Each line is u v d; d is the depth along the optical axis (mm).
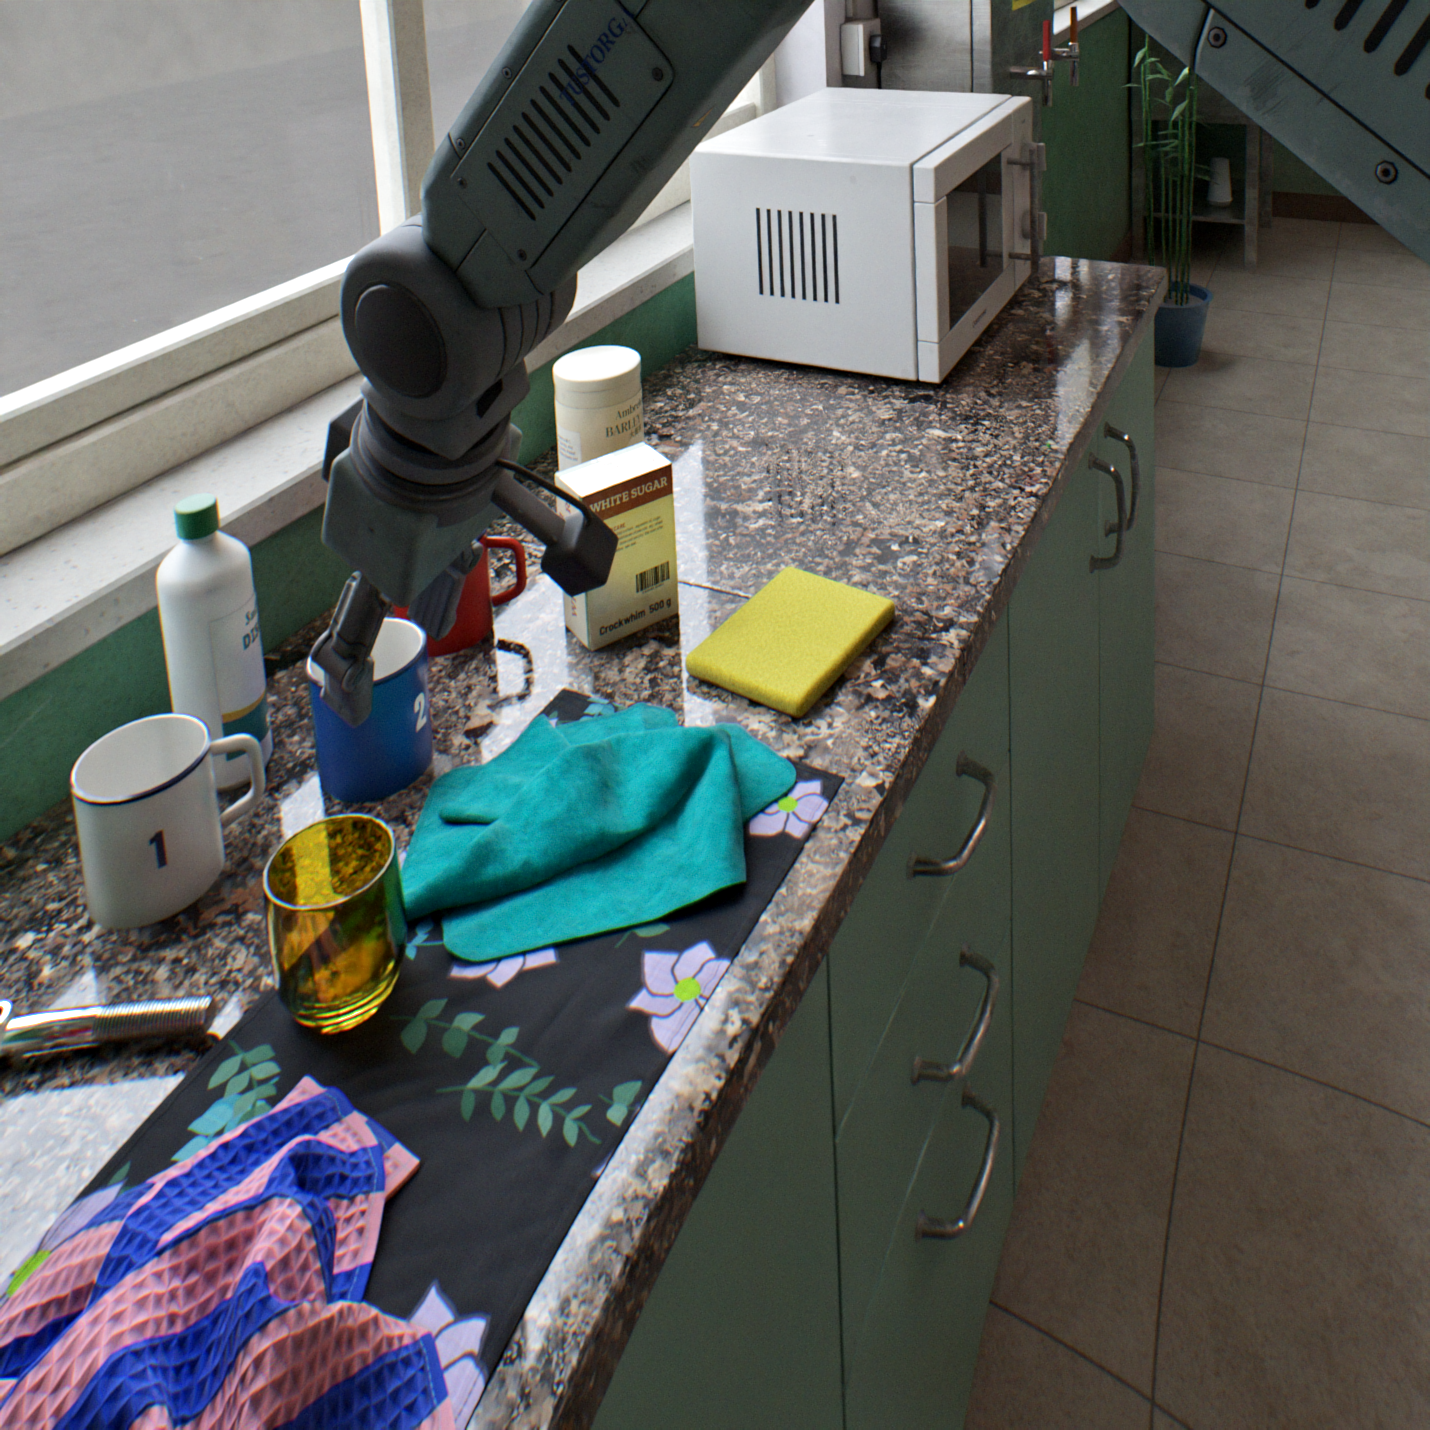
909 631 1119
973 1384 1342
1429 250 249
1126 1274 1426
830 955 895
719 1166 750
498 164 462
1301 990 1755
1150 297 1907
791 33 2250
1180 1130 1572
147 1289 583
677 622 1148
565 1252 629
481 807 906
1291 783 2148
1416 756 2194
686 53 408
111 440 1114
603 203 446
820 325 1647
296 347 1300
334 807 938
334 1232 610
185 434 1183
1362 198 257
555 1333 600
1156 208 4848
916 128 1754
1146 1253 1444
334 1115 689
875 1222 997
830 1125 906
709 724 1012
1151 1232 1464
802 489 1373
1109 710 1796
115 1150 699
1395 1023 1701
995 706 1260
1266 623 2592
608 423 1309
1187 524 2976
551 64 435
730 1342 772
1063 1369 1352
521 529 1321
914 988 1064
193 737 901
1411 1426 1340
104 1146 702
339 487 557
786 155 1632
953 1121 1181
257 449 1205
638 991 772
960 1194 1210
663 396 1626
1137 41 4715
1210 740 2263
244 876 874
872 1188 989
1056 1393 1336
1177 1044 1685
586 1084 712
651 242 1793
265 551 1145
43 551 1033
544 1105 701
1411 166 249
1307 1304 1407
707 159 1683
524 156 454
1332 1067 1644
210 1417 563
